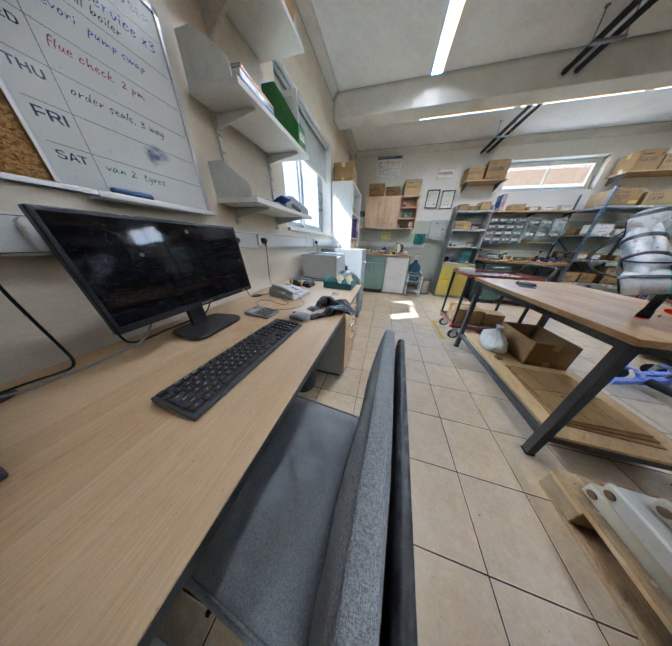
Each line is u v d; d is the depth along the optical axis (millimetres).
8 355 412
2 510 219
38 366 451
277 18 787
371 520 129
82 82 454
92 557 189
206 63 625
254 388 411
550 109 2156
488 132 2625
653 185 2584
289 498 425
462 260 3512
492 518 702
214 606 306
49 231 328
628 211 2739
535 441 882
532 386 1103
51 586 173
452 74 1721
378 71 1748
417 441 969
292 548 360
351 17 1336
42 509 221
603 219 2864
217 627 490
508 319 2657
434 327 2324
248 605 304
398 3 1250
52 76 415
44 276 443
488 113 2252
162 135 619
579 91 1627
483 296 3312
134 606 165
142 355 512
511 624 505
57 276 461
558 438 835
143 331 647
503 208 3131
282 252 1447
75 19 433
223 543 360
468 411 1154
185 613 507
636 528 544
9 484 242
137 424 324
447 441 975
